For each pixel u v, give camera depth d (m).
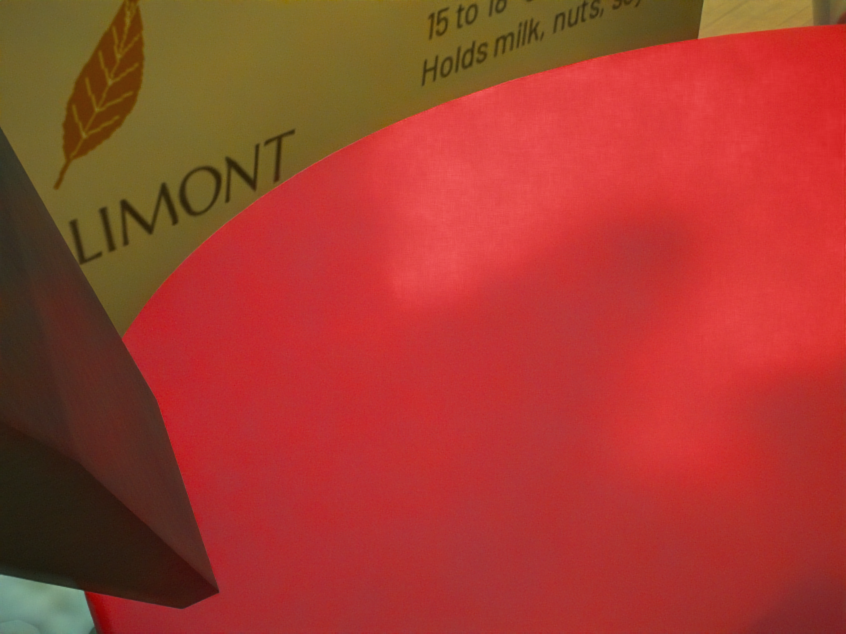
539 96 0.131
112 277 0.333
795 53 0.135
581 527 0.091
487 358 0.104
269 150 0.344
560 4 0.375
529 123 0.128
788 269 0.110
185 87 0.326
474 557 0.090
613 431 0.097
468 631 0.085
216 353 0.107
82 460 0.061
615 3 0.385
